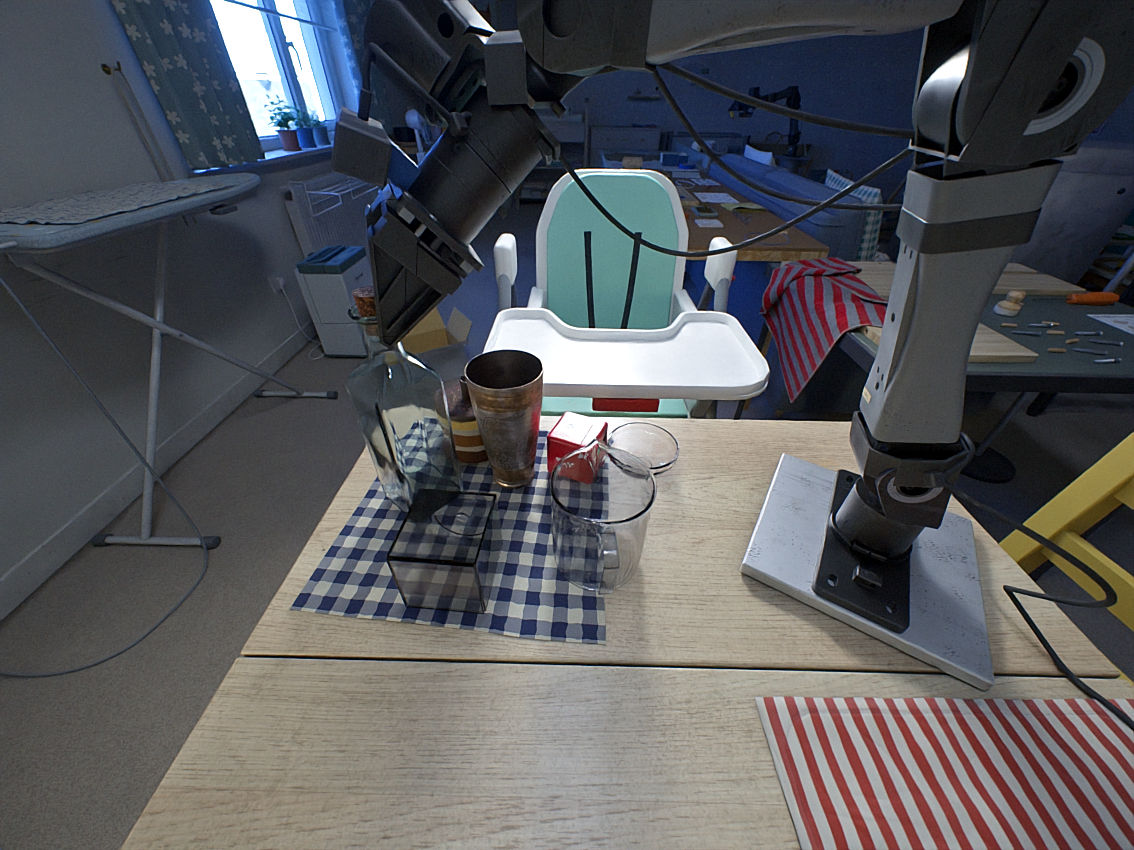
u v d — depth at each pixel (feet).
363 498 1.638
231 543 4.319
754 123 16.837
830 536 1.421
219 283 5.891
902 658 1.191
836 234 4.900
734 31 0.765
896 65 15.695
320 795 0.945
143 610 3.752
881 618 1.200
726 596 1.334
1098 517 1.620
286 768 0.982
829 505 1.550
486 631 1.235
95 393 4.388
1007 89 0.677
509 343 2.665
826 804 0.933
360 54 8.759
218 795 0.943
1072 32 0.625
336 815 0.919
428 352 6.123
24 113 3.783
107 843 2.589
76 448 4.229
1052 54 0.643
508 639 1.221
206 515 4.601
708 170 8.911
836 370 5.382
